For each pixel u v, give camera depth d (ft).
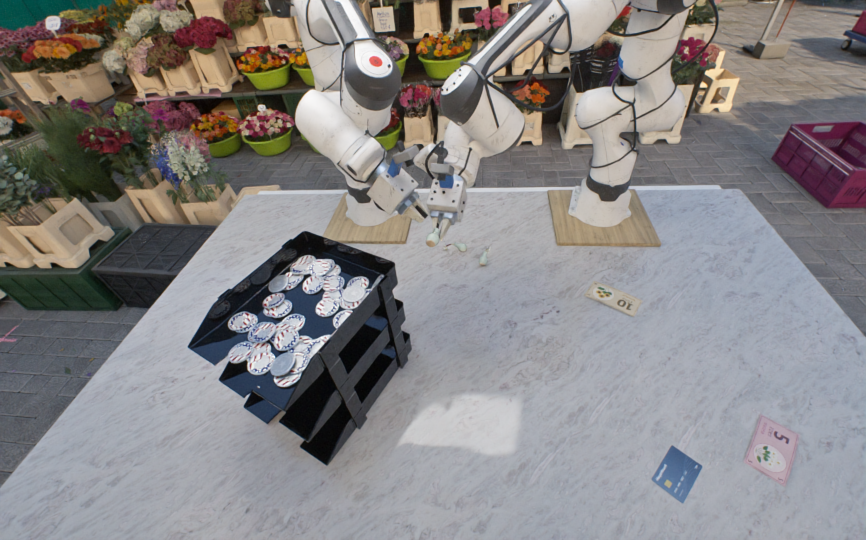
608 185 3.545
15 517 2.399
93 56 13.411
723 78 10.691
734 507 2.086
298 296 2.474
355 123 2.355
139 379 3.070
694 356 2.758
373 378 2.850
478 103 2.169
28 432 5.441
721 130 9.836
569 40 2.156
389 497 2.281
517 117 2.329
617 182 3.517
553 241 3.805
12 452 5.246
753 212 3.837
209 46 10.477
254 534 2.208
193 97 11.604
